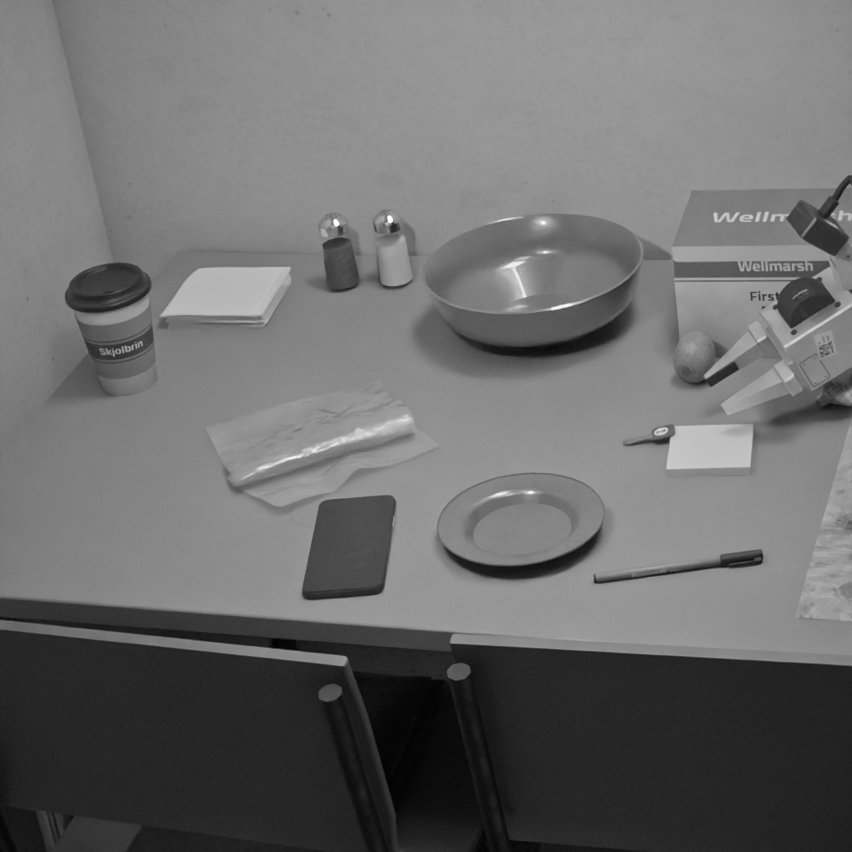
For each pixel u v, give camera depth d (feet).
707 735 5.685
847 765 5.624
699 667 5.509
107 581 6.450
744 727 5.631
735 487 6.432
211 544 6.551
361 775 5.819
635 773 5.848
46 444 7.232
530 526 6.368
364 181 8.039
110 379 7.428
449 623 6.026
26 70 7.889
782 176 7.518
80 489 6.943
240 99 8.020
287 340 7.653
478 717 5.743
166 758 6.191
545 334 7.119
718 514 6.318
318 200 8.142
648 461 6.625
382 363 7.408
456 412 7.046
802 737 5.601
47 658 6.054
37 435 7.295
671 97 7.492
